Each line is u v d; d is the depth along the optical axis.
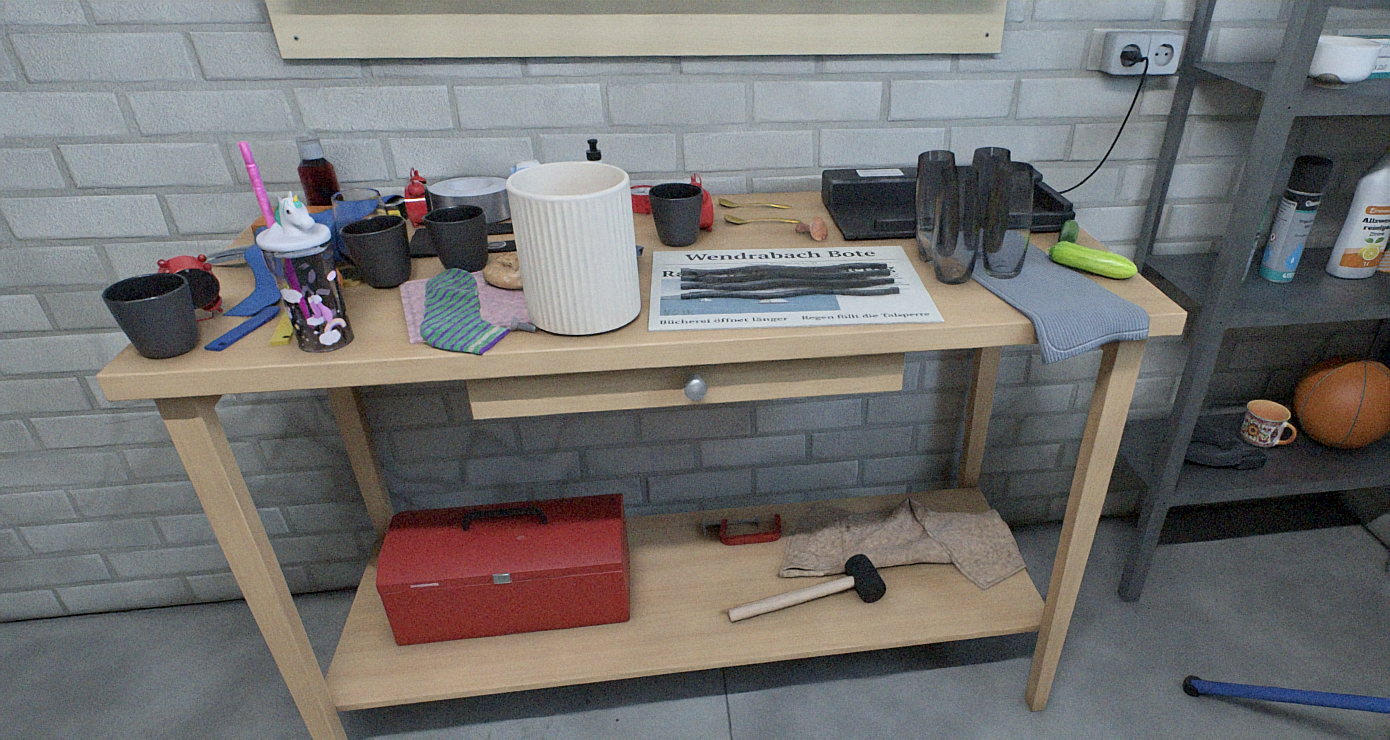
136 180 1.454
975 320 1.196
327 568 1.948
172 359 1.056
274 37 1.375
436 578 1.516
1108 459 1.404
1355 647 1.908
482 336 1.107
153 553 1.854
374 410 1.756
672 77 1.510
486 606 1.566
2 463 1.687
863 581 1.684
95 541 1.813
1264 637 1.927
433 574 1.518
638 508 2.006
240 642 1.850
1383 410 1.881
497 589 1.549
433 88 1.454
